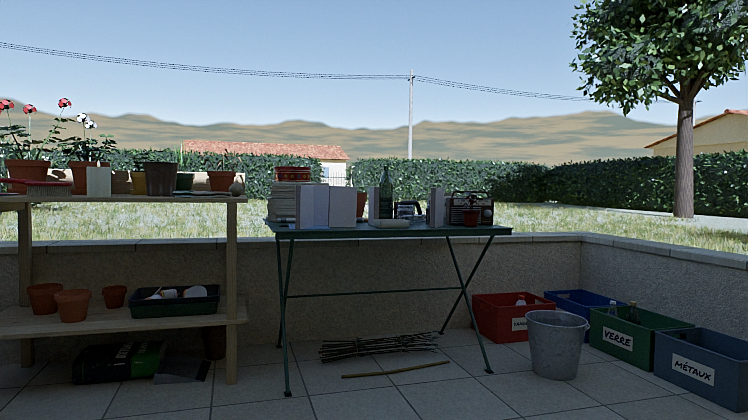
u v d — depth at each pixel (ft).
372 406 6.387
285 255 8.757
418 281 9.554
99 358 6.959
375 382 7.152
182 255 8.245
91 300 7.877
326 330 9.063
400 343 8.242
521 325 9.078
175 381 6.998
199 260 8.330
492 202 7.827
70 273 7.766
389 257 9.346
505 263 10.110
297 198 6.608
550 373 7.340
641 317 8.951
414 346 8.302
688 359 7.021
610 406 6.502
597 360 8.203
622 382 7.303
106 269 7.915
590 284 10.351
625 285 9.430
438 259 9.654
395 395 6.728
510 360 8.135
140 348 7.365
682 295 8.236
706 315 7.820
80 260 7.797
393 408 6.341
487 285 10.014
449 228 7.199
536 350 7.460
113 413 6.081
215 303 7.171
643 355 7.783
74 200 6.252
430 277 9.625
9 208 6.834
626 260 9.406
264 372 7.455
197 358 7.816
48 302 7.008
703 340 7.798
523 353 8.482
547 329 7.244
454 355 8.327
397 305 9.453
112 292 7.347
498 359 8.172
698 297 7.954
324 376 7.340
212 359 7.889
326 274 9.001
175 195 6.850
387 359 8.087
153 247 8.059
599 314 8.693
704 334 7.781
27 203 7.359
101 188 6.403
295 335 8.896
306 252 8.867
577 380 7.349
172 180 7.151
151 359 7.099
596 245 10.181
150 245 8.043
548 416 6.193
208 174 7.692
